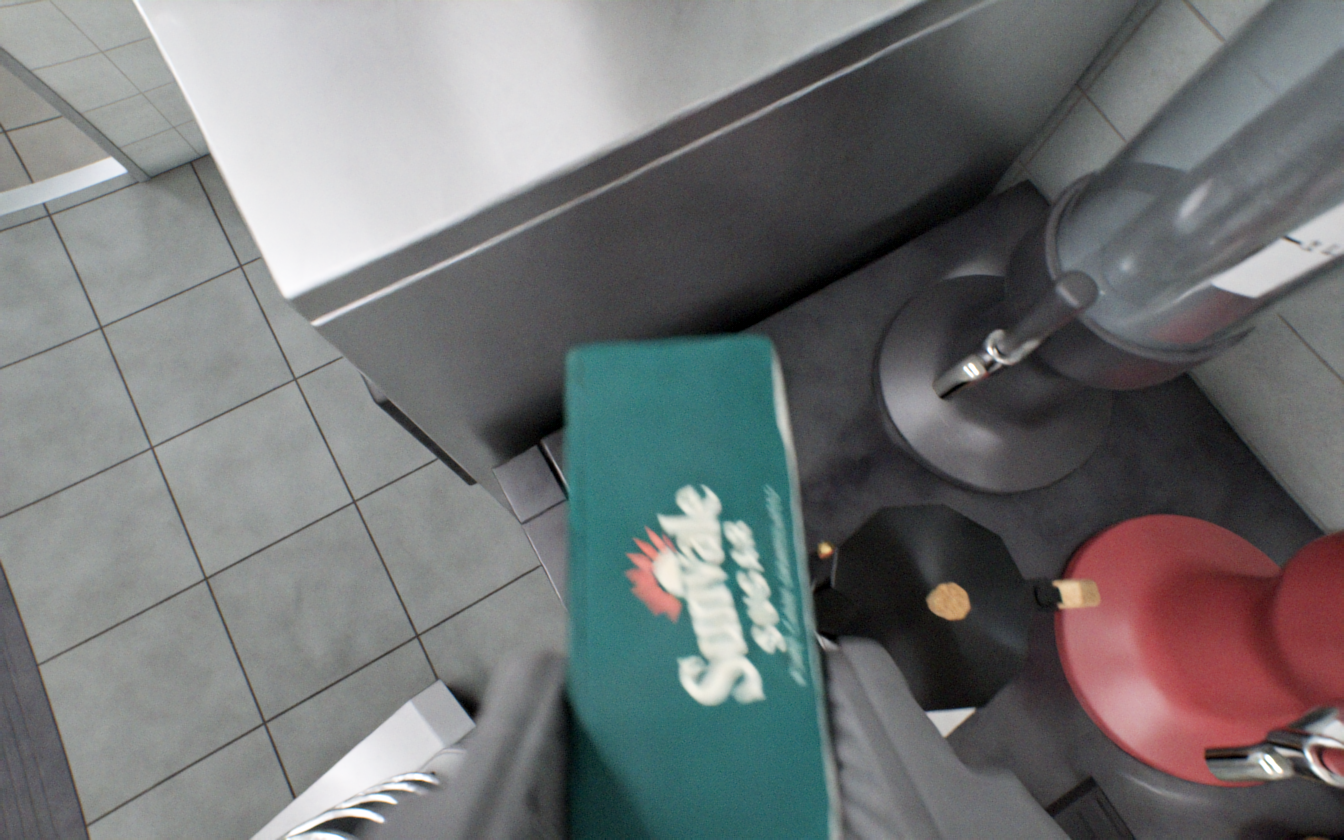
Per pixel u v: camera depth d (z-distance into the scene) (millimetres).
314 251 342
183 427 1537
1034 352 483
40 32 1367
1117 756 575
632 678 113
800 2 392
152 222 1665
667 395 132
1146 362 433
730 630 115
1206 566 583
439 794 87
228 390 1563
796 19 389
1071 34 536
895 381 637
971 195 748
